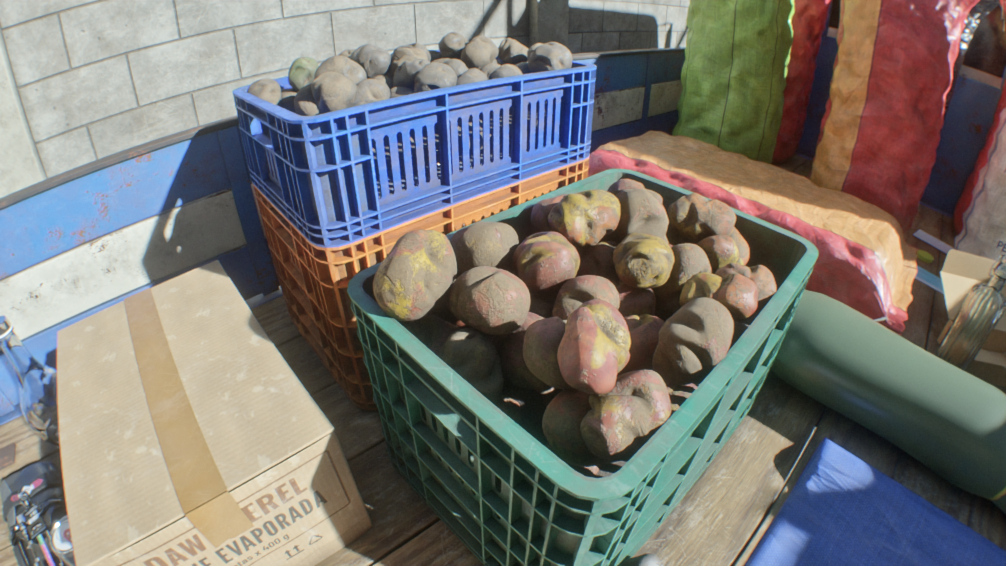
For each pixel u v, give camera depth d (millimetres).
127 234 733
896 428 573
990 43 1116
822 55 1622
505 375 471
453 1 2001
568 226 538
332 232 555
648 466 306
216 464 400
